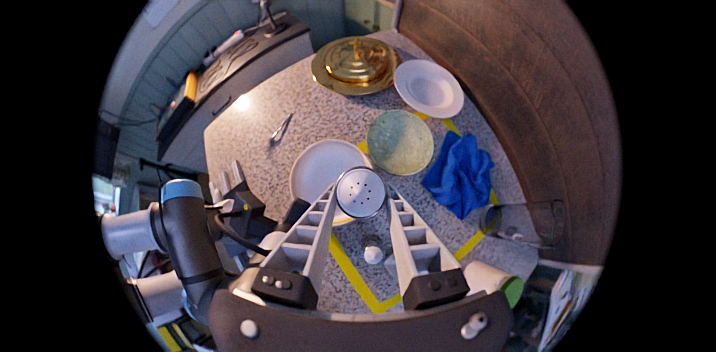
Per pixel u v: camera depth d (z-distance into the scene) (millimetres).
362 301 323
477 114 437
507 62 237
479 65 332
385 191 117
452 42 362
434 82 449
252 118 445
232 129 439
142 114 304
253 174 402
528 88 218
